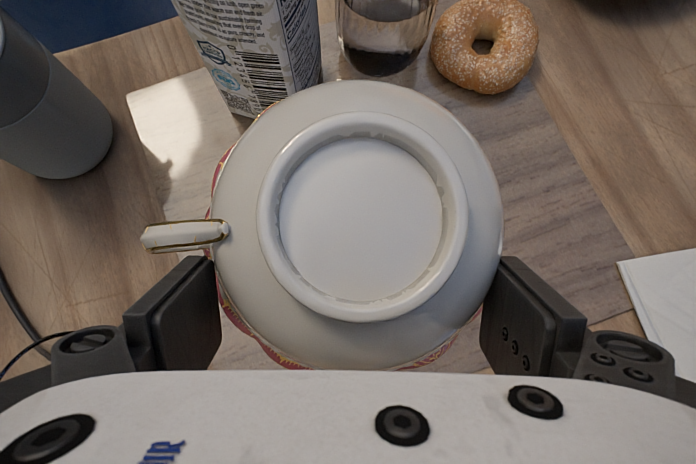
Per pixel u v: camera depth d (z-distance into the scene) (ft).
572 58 1.200
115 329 0.284
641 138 1.138
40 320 1.071
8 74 0.835
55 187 1.154
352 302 0.321
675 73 1.176
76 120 1.006
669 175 1.111
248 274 0.343
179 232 0.366
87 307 1.075
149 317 0.293
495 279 0.377
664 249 1.067
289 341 0.355
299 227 0.327
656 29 1.207
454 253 0.309
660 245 1.070
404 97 0.354
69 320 1.069
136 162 1.165
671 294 1.030
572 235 1.075
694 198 1.095
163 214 1.128
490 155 1.132
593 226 1.079
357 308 0.310
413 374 0.196
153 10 2.893
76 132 1.019
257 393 0.180
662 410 0.175
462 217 0.309
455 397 0.176
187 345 0.344
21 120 0.898
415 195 0.327
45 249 1.114
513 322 0.337
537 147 1.133
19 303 1.083
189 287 0.347
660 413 0.173
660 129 1.141
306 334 0.343
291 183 0.330
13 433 0.165
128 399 0.179
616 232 1.073
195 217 1.116
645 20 1.215
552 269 1.056
